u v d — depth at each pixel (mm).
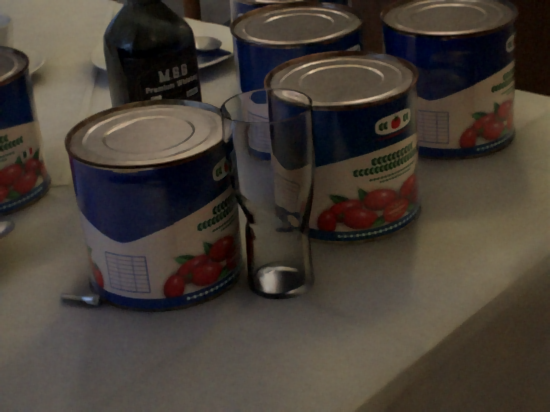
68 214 1110
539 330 990
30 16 1721
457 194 1085
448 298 920
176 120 961
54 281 994
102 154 907
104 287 948
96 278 954
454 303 913
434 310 906
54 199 1142
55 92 1416
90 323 928
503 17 1135
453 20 1142
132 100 1164
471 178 1113
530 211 1043
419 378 855
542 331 995
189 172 890
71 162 917
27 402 837
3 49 1163
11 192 1113
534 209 1045
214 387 835
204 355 874
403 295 929
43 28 1661
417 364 855
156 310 935
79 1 1773
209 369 857
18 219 1109
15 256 1041
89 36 1609
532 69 2210
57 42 1597
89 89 1414
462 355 897
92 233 929
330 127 964
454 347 885
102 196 899
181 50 1156
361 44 1153
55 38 1613
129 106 994
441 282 943
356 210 999
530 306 967
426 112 1138
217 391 831
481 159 1151
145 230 903
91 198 908
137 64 1141
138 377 854
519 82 2243
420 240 1010
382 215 1008
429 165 1147
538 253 977
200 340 892
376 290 940
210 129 936
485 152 1157
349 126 962
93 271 955
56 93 1413
